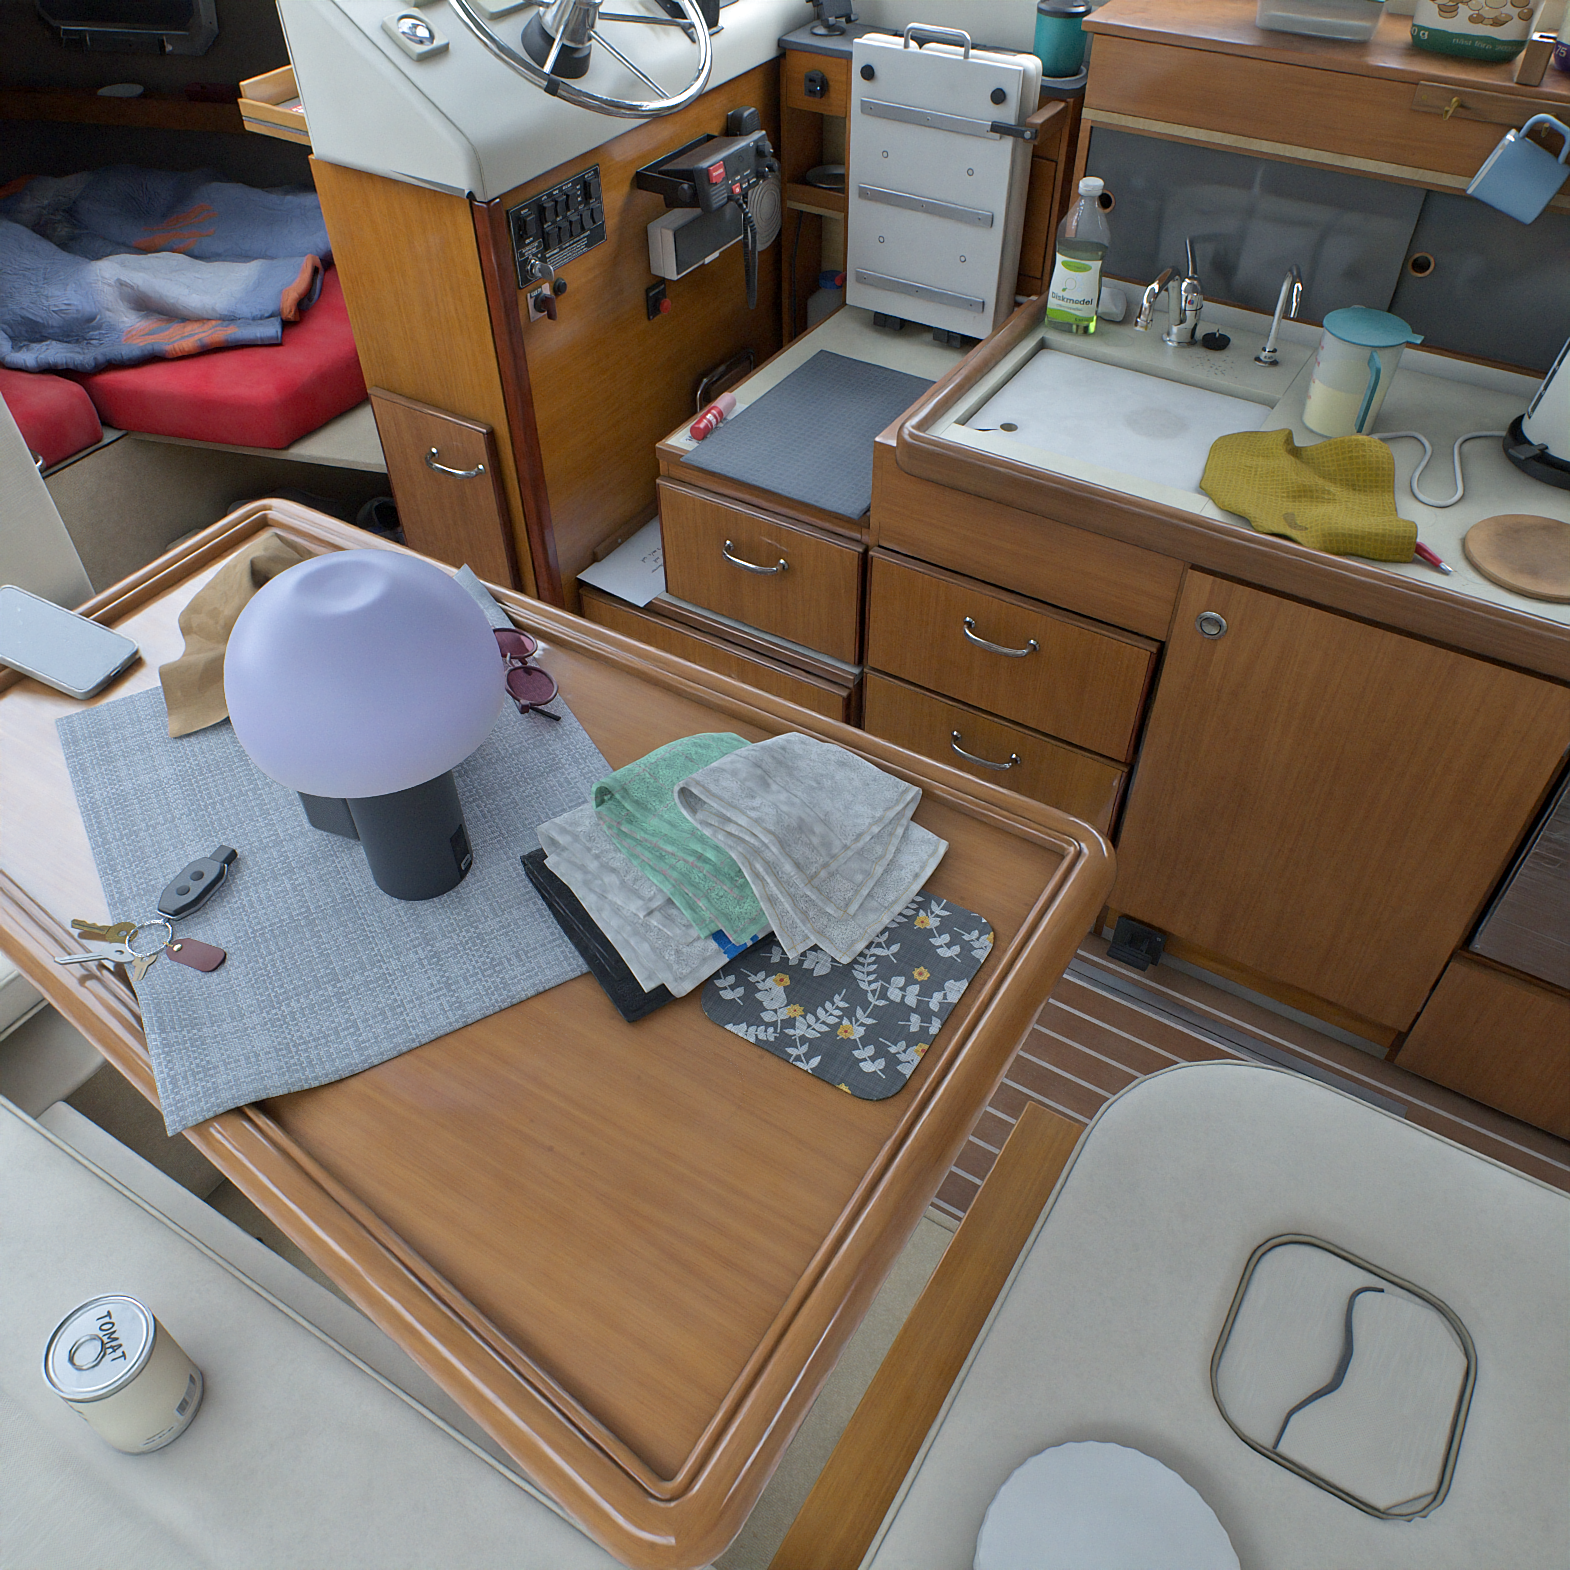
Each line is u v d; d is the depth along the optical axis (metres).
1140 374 1.903
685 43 1.984
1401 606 1.491
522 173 1.776
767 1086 0.891
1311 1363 1.024
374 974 0.958
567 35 1.773
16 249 2.323
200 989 0.943
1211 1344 1.026
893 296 2.228
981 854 1.041
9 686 1.195
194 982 0.948
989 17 2.093
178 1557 0.918
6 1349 1.022
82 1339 0.915
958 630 1.893
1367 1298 1.056
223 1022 0.922
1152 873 1.981
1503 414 1.782
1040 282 2.177
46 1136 1.166
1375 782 1.671
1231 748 1.760
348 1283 0.791
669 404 2.311
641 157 1.999
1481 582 1.510
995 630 1.855
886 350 2.247
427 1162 0.852
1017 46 2.098
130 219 2.564
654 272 2.116
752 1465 0.710
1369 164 1.742
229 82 2.815
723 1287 0.792
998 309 2.156
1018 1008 0.920
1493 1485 0.947
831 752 1.088
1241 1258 1.075
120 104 2.723
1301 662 1.622
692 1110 0.878
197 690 1.168
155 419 2.313
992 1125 1.913
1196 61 1.778
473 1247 0.811
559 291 1.940
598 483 2.216
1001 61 1.917
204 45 2.776
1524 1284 1.051
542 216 1.853
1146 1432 0.969
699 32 1.855
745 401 2.125
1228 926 1.964
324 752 0.825
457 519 2.192
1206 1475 0.949
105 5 2.746
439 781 0.948
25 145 2.949
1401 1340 1.031
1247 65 1.748
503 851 1.044
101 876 1.027
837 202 2.287
